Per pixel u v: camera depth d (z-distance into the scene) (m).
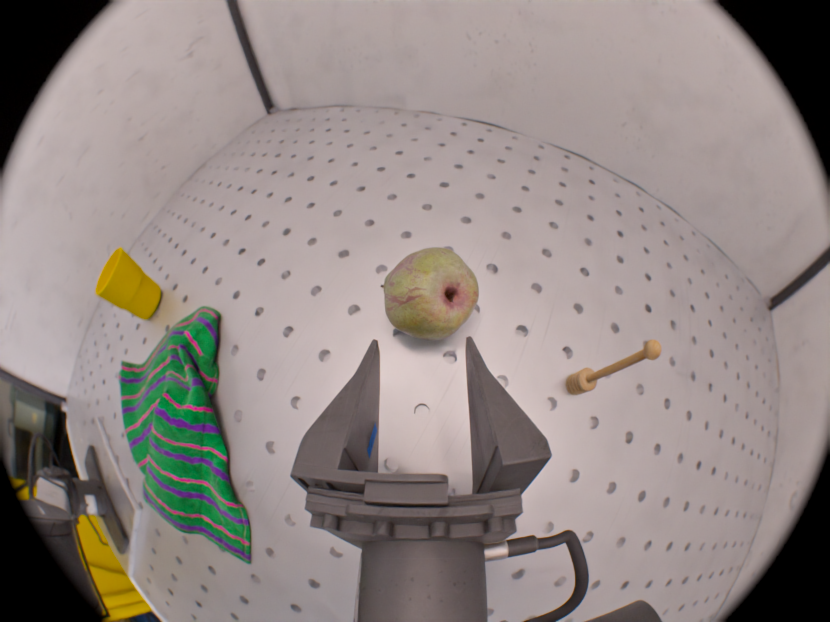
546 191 0.311
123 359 0.244
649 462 0.158
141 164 0.304
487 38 0.247
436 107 0.419
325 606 0.124
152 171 0.345
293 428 0.205
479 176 0.326
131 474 0.165
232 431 0.203
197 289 0.282
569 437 0.185
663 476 0.147
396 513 0.069
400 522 0.073
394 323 0.194
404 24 0.261
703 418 0.160
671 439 0.162
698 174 0.212
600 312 0.231
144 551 0.110
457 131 0.390
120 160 0.242
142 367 0.229
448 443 0.194
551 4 0.138
